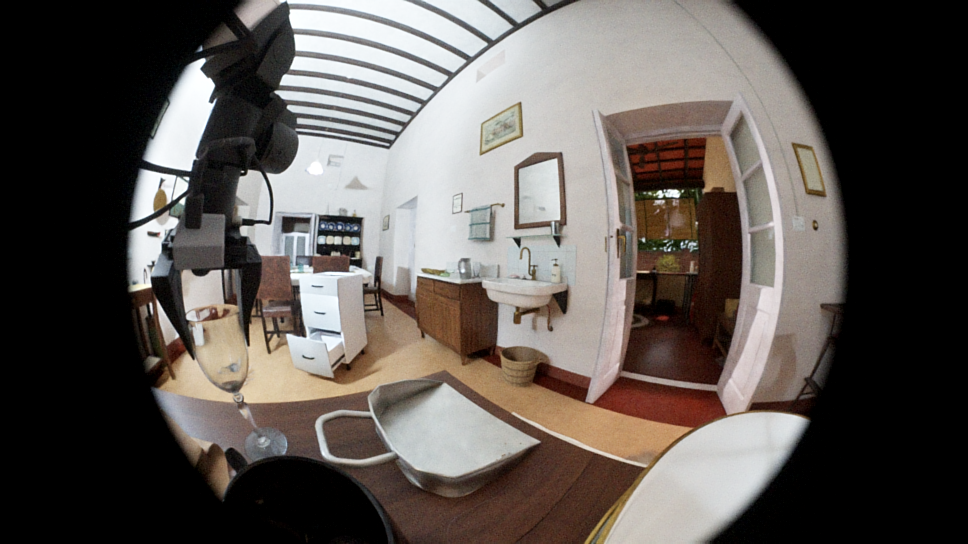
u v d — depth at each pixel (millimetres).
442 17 1411
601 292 1263
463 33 1842
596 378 1066
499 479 129
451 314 1756
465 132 2408
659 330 2184
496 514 83
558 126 1450
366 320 2695
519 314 1452
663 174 3065
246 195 2104
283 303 1451
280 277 1268
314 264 1557
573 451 158
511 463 143
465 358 1707
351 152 4536
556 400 1170
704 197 1502
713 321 1365
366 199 5045
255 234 2864
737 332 631
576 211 1398
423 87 3032
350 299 1476
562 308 1406
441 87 2989
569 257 1440
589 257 1333
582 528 52
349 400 224
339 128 3954
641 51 735
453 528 65
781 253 263
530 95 1629
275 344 1305
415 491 102
